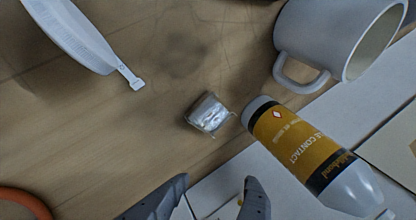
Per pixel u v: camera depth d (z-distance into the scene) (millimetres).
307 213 266
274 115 240
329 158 187
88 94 147
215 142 287
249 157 347
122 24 132
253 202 81
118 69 147
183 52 170
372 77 410
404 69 404
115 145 190
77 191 198
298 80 313
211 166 325
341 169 177
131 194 250
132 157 212
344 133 336
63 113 145
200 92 210
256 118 253
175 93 192
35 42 113
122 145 194
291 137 215
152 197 87
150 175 248
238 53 207
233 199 299
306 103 387
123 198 246
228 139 302
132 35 140
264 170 323
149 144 214
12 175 152
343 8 154
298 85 190
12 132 134
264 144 248
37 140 147
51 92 133
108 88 153
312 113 382
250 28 195
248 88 253
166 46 158
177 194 99
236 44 198
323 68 180
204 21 164
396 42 471
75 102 145
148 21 140
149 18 139
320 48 168
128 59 148
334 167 180
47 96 133
